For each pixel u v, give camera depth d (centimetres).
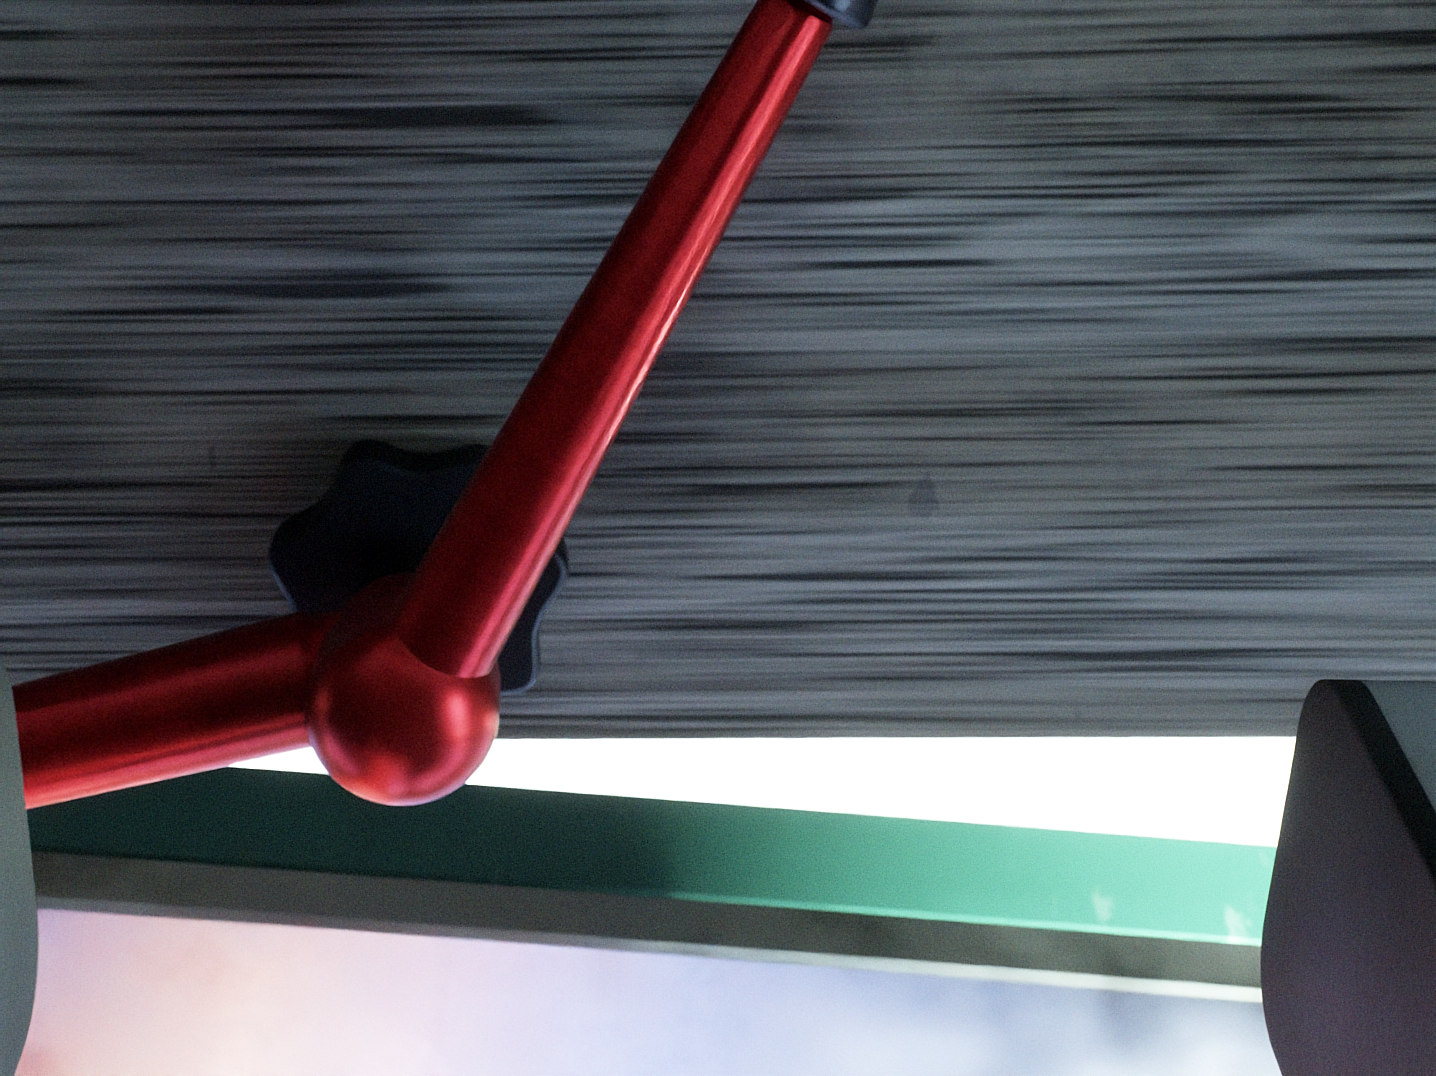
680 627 32.9
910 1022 41.1
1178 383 31.1
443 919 40.9
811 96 29.7
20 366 31.6
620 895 41.9
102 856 42.4
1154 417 31.4
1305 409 31.2
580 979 40.9
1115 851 44.7
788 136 29.9
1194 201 30.1
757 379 31.3
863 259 30.5
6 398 31.8
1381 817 10.8
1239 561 32.2
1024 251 30.4
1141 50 29.3
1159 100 29.6
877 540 32.2
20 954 12.0
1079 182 30.0
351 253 30.7
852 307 30.8
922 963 40.7
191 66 29.8
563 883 42.4
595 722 33.6
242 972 41.1
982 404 31.3
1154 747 95.4
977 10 29.2
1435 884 10.1
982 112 29.7
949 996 40.8
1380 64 29.3
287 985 41.2
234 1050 41.8
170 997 41.3
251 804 44.1
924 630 32.8
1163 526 32.0
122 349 31.4
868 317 30.9
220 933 40.7
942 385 31.3
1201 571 32.3
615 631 33.0
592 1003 41.1
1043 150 29.9
